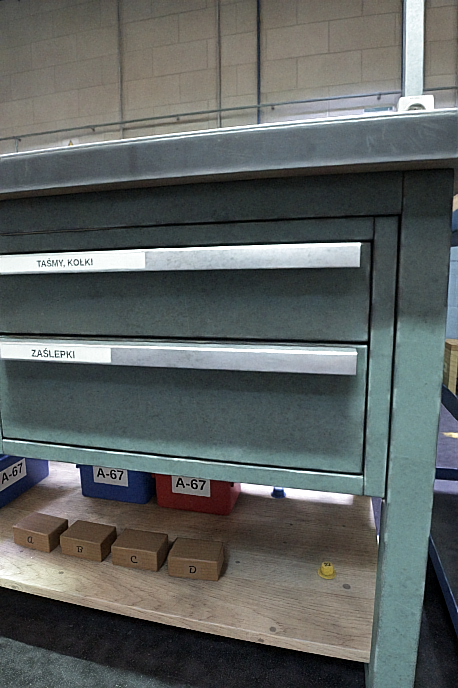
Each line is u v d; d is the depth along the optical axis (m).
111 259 0.431
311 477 0.442
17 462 0.987
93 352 0.452
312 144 0.350
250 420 0.450
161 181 0.416
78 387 0.499
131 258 0.425
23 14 3.764
